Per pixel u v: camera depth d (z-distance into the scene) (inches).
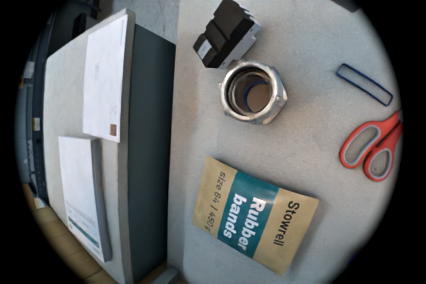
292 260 10.13
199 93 13.35
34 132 54.26
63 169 16.64
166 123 16.10
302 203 9.02
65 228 20.11
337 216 8.85
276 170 10.62
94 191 12.92
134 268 13.97
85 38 14.59
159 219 16.47
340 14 8.30
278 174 10.57
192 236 14.28
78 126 15.51
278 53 10.27
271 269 9.98
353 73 8.27
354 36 8.06
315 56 9.22
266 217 9.57
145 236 14.99
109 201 13.01
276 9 10.13
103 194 13.46
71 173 15.37
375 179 7.54
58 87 18.73
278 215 9.35
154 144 15.07
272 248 9.53
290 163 10.18
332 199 9.01
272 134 10.68
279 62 10.27
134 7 68.81
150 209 15.33
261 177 11.12
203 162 13.40
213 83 12.69
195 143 13.73
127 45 11.76
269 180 10.86
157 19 61.56
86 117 14.30
